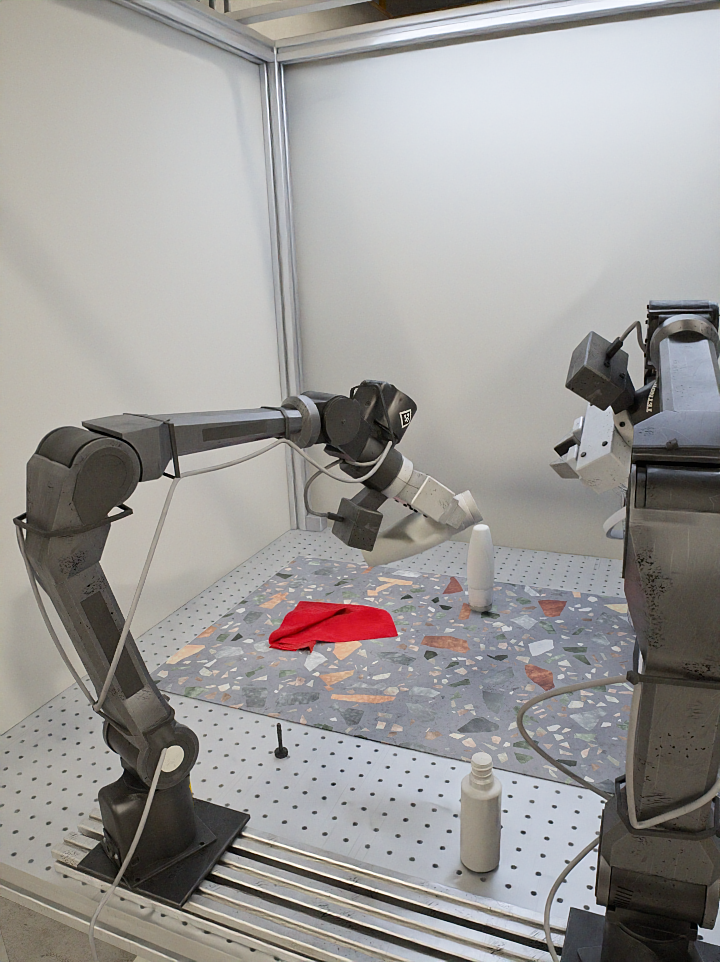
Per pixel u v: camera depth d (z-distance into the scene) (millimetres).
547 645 1145
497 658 1114
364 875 695
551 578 1390
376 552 884
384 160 1423
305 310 1582
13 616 978
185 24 1168
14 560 973
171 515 1287
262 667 1117
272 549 1593
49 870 742
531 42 1261
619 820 490
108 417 647
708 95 1179
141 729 644
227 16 1251
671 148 1223
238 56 1360
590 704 987
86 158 1033
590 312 1352
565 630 1189
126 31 1082
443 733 941
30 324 967
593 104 1251
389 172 1426
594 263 1325
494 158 1342
